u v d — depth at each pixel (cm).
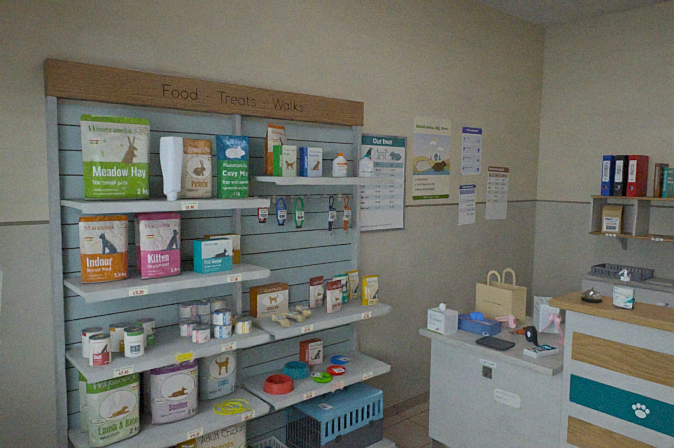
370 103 319.4
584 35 420.5
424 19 345.3
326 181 254.5
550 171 447.3
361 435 286.2
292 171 253.6
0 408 203.8
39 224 207.5
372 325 335.7
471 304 406.1
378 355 341.6
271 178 238.2
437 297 377.6
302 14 281.6
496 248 422.9
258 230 271.5
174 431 216.8
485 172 404.6
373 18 315.5
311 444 268.8
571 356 240.0
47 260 210.3
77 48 211.5
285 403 248.8
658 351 213.6
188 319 239.6
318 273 300.2
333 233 295.4
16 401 207.2
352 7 304.1
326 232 301.7
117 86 215.4
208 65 248.7
